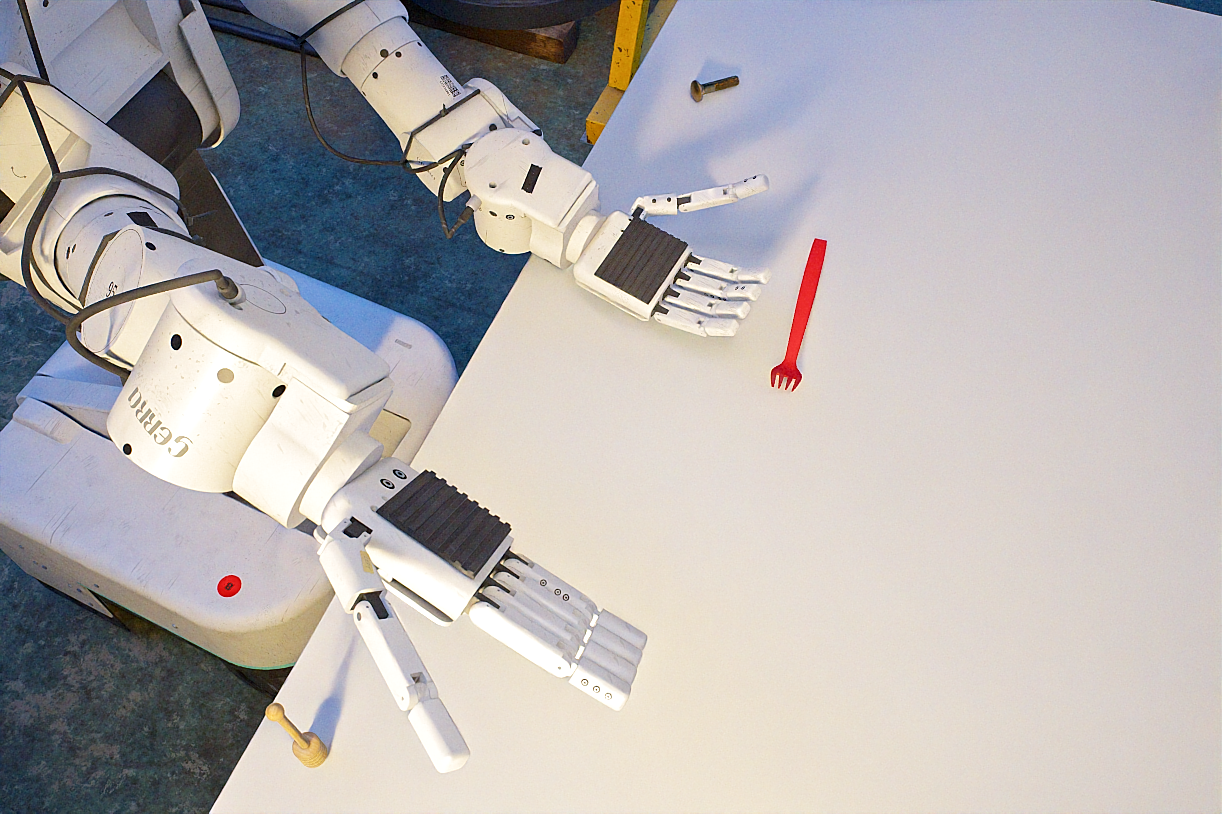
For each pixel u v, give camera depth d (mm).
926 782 814
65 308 794
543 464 963
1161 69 1214
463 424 987
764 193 1128
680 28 1265
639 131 1178
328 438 538
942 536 919
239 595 1372
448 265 2137
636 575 906
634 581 903
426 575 534
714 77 1221
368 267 2138
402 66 1026
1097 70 1215
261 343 529
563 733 838
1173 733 829
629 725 840
